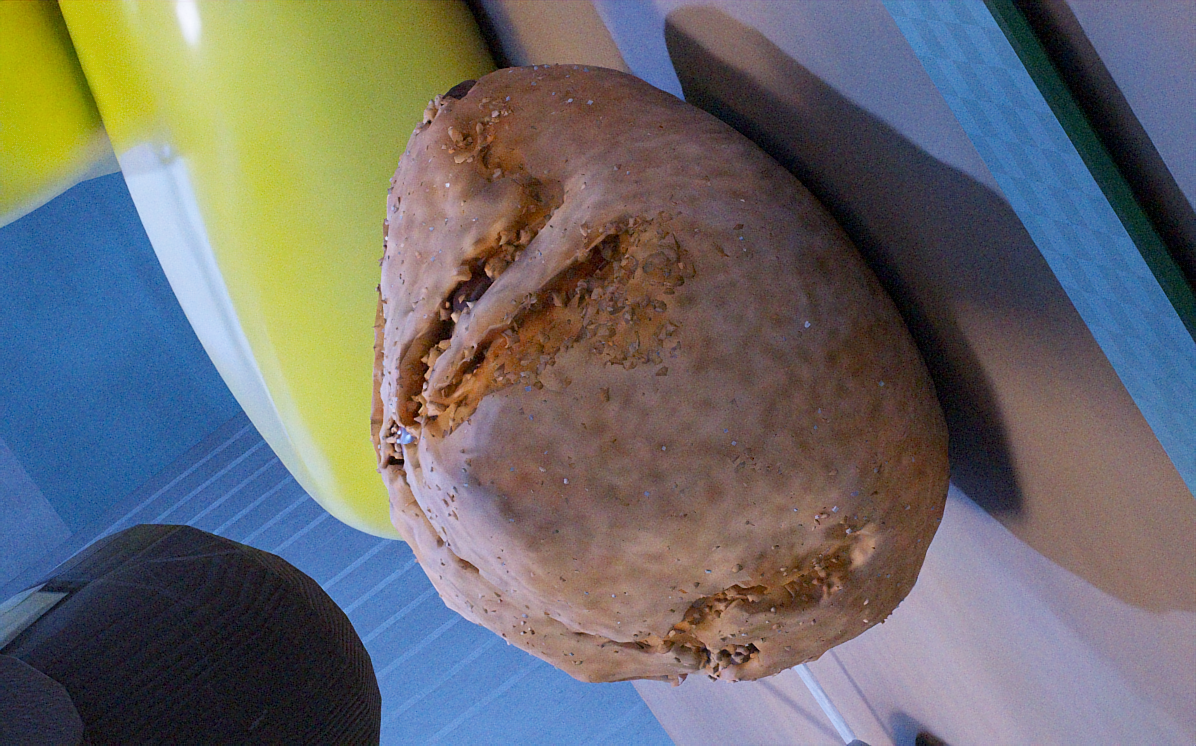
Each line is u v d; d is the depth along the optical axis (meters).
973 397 0.222
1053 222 0.170
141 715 0.183
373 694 0.198
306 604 0.194
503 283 0.216
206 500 6.225
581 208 0.216
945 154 0.189
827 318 0.212
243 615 0.190
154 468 6.699
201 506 6.208
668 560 0.213
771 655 0.226
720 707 0.492
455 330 0.219
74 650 0.185
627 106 0.226
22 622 0.189
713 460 0.209
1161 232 0.164
